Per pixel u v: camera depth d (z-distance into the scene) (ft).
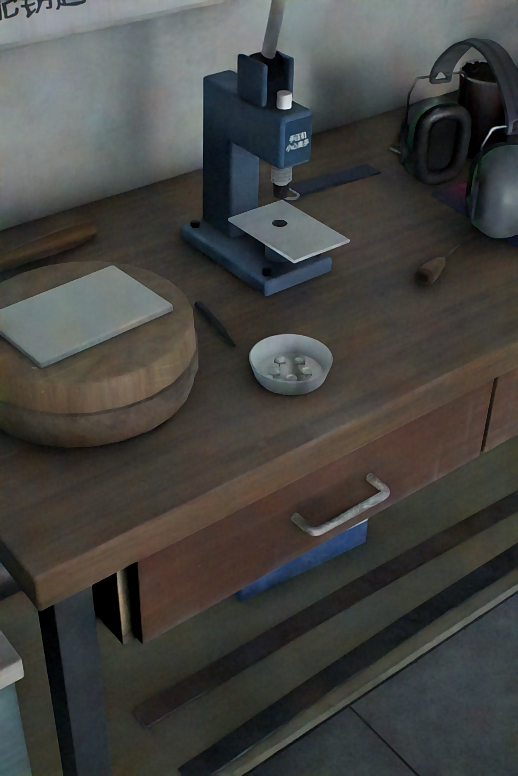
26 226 4.307
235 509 3.160
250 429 3.282
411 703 5.464
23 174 4.247
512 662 5.687
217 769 4.465
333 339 3.689
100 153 4.426
